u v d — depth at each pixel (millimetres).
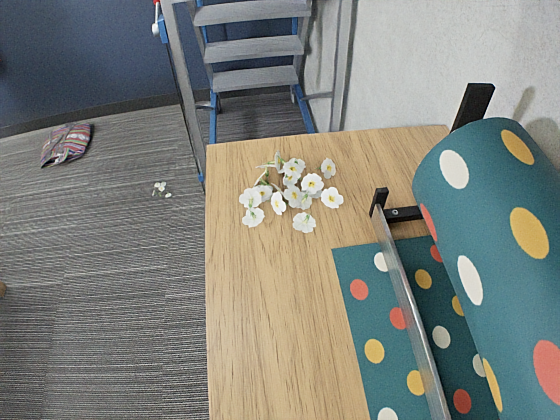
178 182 1745
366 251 409
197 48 1910
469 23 440
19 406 1054
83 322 1283
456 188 268
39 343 1219
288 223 444
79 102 2053
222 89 1808
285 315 368
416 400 300
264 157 522
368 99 946
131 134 2018
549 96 322
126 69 1939
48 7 1532
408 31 638
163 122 2074
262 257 414
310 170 502
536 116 350
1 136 2110
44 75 1848
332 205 453
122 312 1312
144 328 1270
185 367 1177
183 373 1163
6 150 2029
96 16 1643
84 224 1598
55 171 1853
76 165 1873
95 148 1957
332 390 317
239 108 2125
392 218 429
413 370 319
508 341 201
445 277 381
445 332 341
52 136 1953
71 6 1563
